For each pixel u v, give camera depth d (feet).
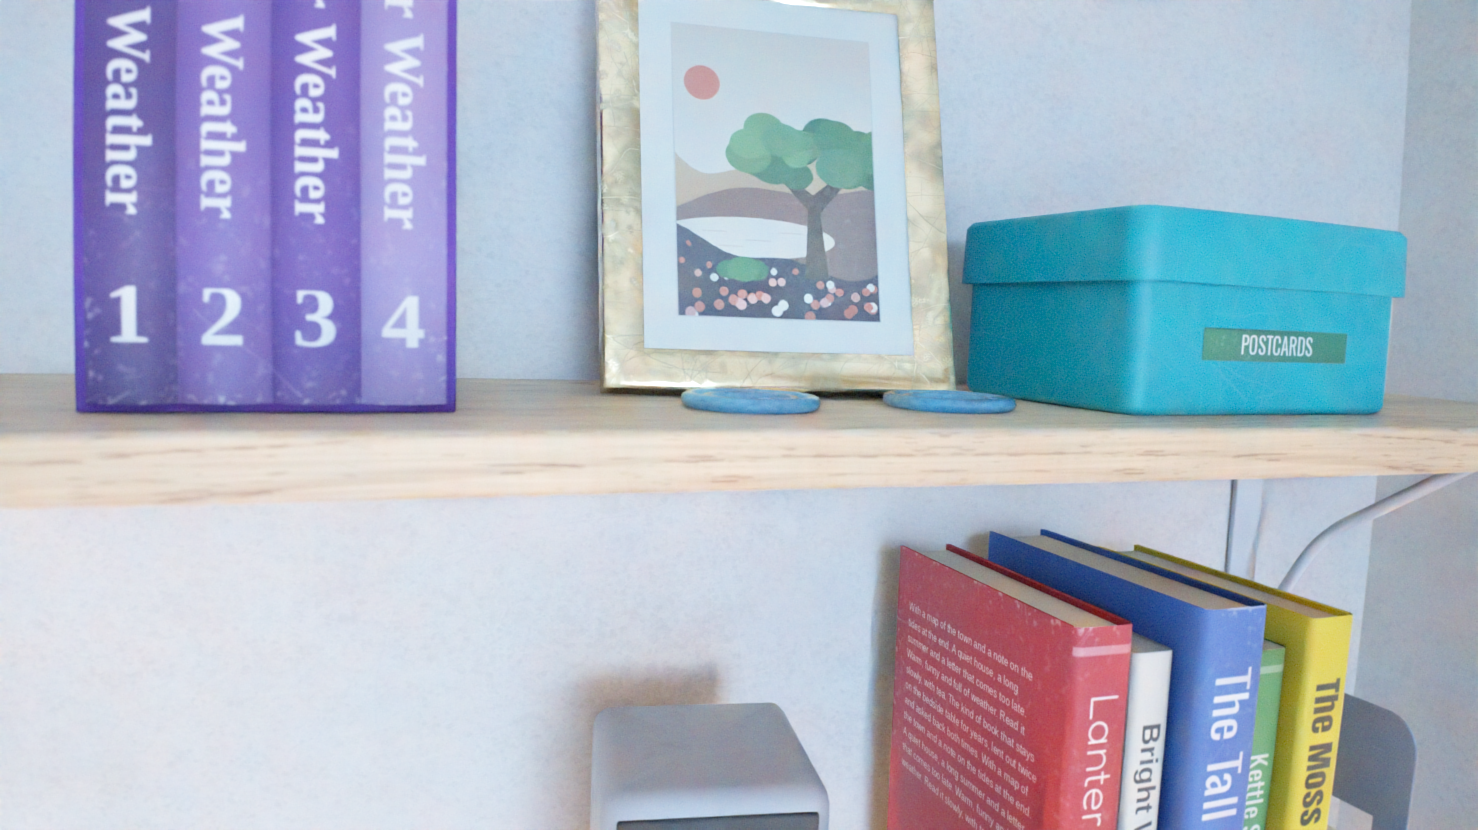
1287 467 1.341
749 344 1.507
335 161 1.068
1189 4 2.079
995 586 1.641
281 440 0.940
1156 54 2.064
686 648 1.869
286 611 1.638
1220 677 1.472
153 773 1.597
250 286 1.054
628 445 1.046
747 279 1.522
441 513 1.700
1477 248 2.155
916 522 1.999
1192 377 1.449
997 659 1.575
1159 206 1.387
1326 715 1.577
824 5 1.616
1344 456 1.374
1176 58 2.082
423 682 1.721
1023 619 1.512
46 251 1.475
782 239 1.545
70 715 1.549
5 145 1.442
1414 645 2.298
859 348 1.547
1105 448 1.242
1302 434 1.345
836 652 1.972
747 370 1.479
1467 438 1.455
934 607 1.750
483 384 1.557
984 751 1.610
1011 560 1.876
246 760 1.642
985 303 1.708
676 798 1.282
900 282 1.579
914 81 1.617
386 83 1.076
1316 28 2.196
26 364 1.482
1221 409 1.479
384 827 1.725
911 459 1.157
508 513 1.736
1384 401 1.950
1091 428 1.241
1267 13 2.147
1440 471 1.445
